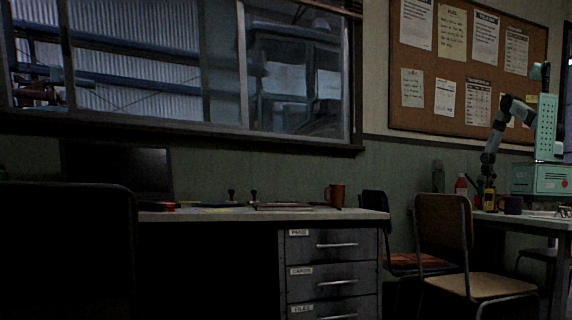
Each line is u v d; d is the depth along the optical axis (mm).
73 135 1689
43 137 1642
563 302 1656
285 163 2150
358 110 2314
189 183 1932
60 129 1665
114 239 1076
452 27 2555
